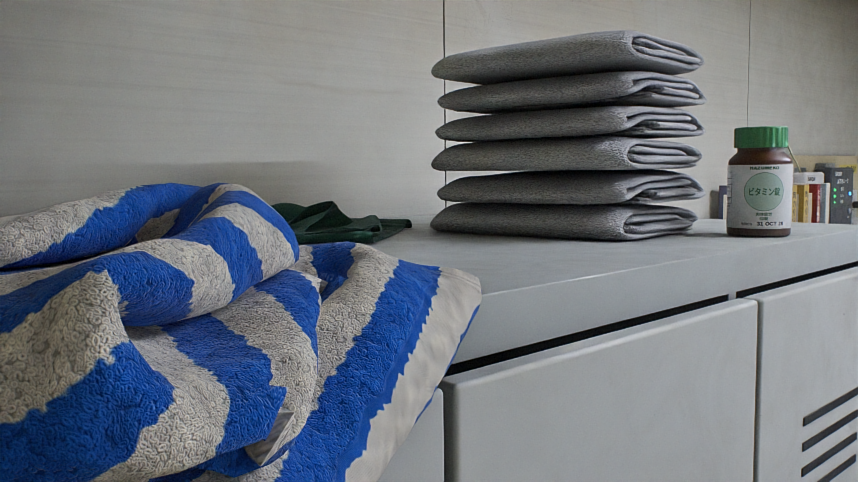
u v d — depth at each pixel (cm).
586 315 42.9
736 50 162.1
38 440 18.2
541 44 65.0
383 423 28.1
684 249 55.9
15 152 69.3
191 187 37.5
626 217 62.5
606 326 62.0
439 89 104.5
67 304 19.3
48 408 18.4
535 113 67.8
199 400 21.3
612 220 62.0
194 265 23.8
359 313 30.5
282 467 24.2
